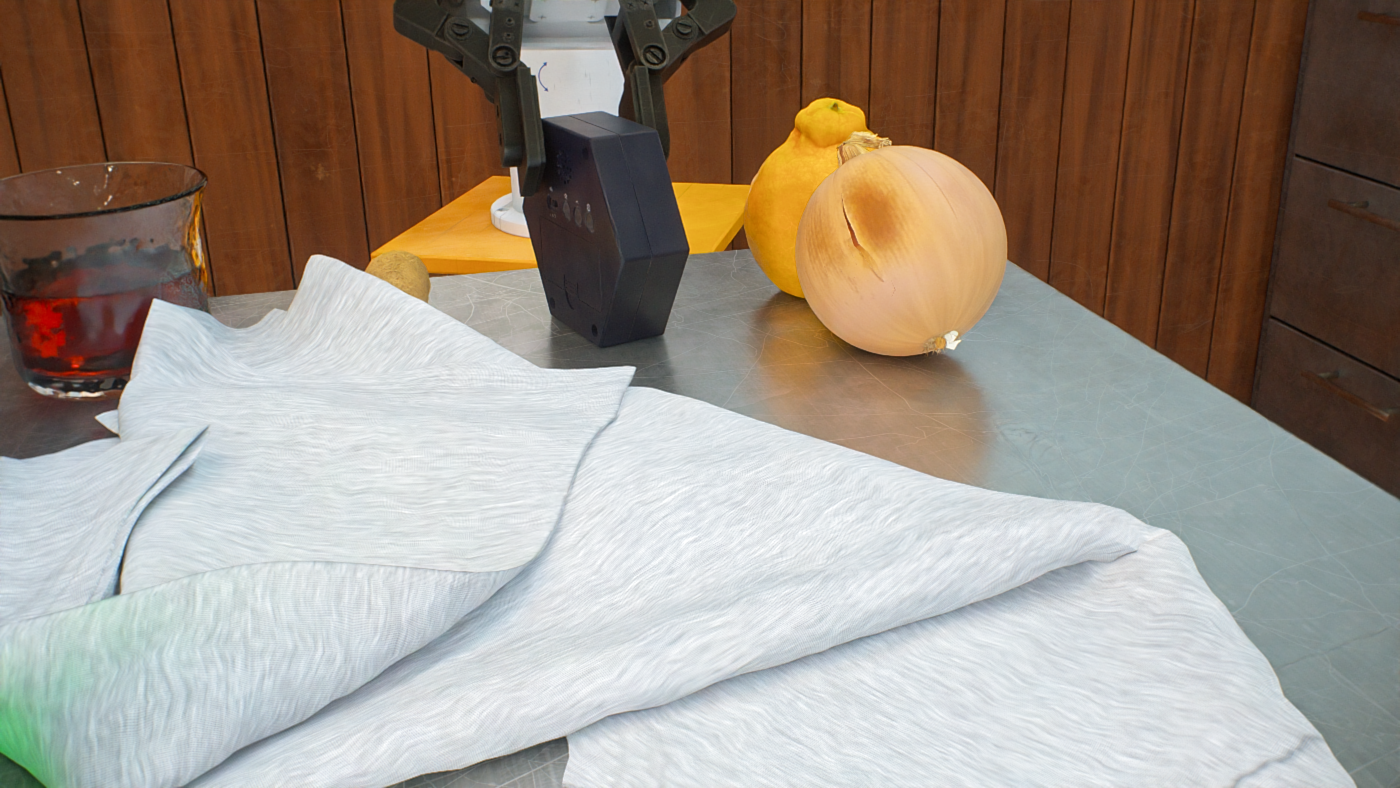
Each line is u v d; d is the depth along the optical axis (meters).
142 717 0.260
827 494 0.355
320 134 1.582
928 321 0.466
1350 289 1.815
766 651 0.297
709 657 0.294
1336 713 0.293
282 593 0.284
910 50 1.726
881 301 0.462
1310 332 1.903
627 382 0.446
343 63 1.560
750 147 1.719
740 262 0.612
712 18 0.544
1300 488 0.393
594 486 0.365
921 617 0.316
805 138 0.532
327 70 1.558
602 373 0.458
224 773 0.266
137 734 0.257
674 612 0.312
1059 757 0.273
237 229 1.597
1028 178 1.834
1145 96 1.833
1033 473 0.405
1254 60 1.855
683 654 0.292
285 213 1.608
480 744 0.273
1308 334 1.920
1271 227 1.961
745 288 0.576
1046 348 0.503
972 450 0.421
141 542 0.340
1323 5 1.805
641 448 0.386
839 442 0.428
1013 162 1.820
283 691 0.275
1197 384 0.468
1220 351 2.018
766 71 1.689
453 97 1.605
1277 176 1.932
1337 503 0.384
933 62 1.740
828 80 1.713
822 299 0.477
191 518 0.354
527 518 0.357
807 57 1.696
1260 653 0.298
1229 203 1.930
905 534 0.330
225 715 0.264
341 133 1.587
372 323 0.489
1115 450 0.419
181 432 0.387
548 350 0.510
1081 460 0.413
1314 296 1.886
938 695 0.297
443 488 0.377
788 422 0.444
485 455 0.387
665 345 0.513
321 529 0.363
